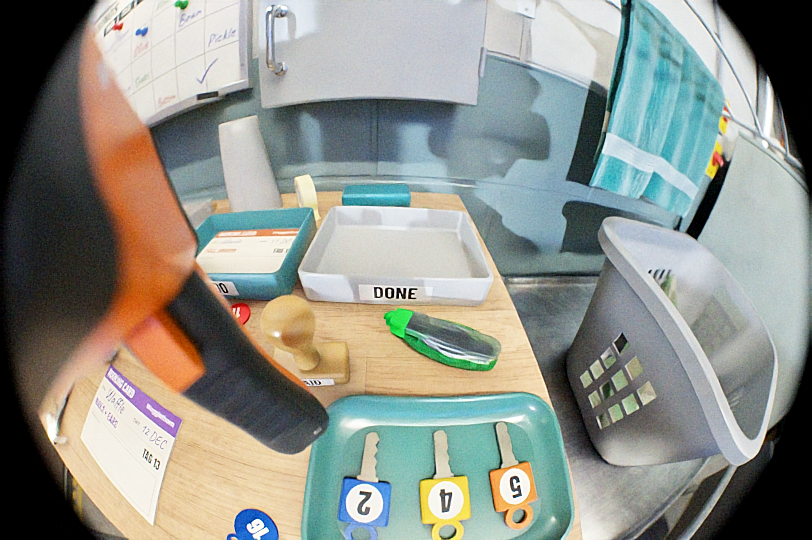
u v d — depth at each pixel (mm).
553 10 182
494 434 123
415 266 240
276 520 74
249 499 80
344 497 89
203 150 312
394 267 237
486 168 382
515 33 224
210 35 170
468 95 241
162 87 198
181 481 70
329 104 301
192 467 82
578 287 488
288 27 167
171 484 65
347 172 379
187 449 90
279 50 185
